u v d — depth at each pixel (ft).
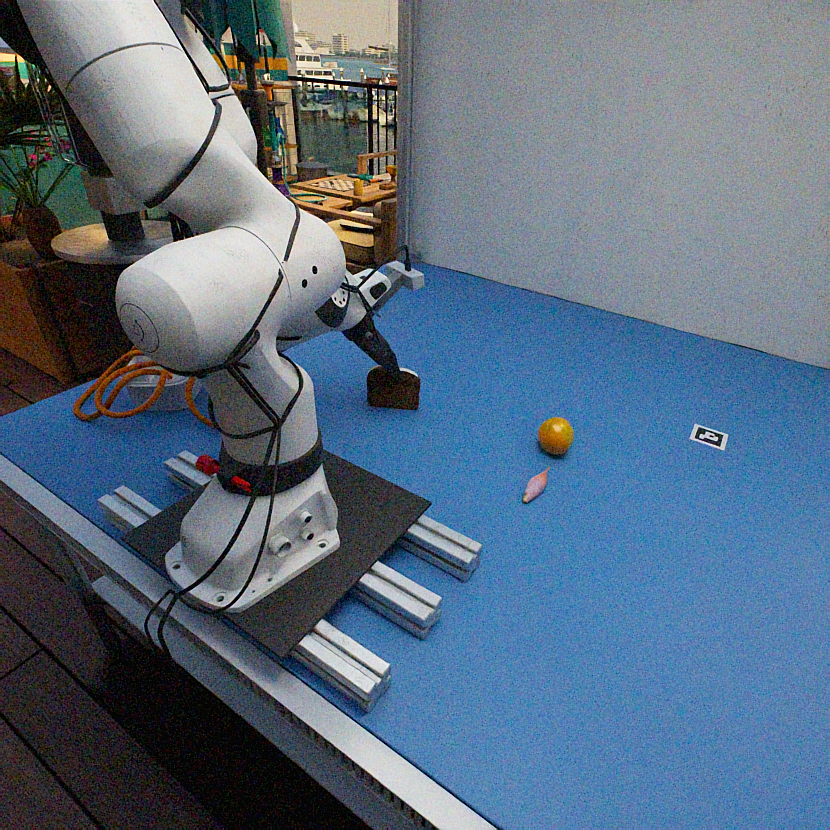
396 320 4.549
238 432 1.855
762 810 1.645
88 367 7.706
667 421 3.463
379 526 2.342
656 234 4.469
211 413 1.915
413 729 1.786
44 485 2.655
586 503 2.765
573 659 2.030
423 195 5.512
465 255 5.583
